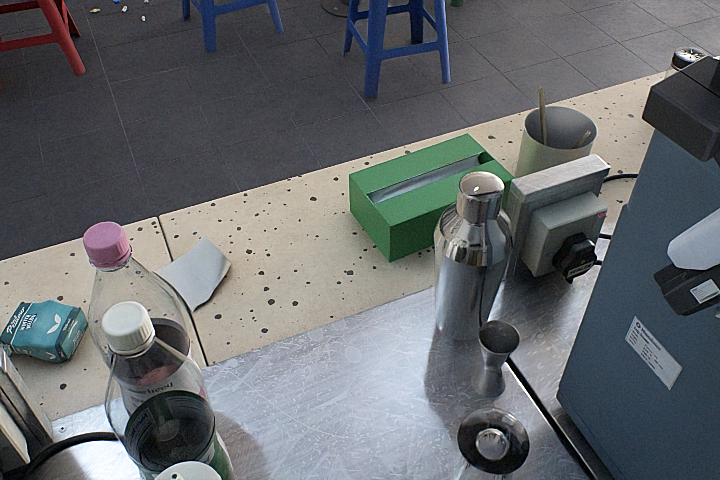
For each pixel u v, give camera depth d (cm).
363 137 252.5
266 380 78.4
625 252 56.2
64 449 72.6
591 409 68.6
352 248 95.7
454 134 113.9
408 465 71.1
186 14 316.7
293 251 95.4
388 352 81.0
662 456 59.8
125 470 70.9
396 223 89.1
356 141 250.9
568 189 81.4
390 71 283.8
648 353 57.3
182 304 88.9
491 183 68.1
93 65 288.5
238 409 75.8
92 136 254.0
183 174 238.4
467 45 298.0
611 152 110.3
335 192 103.9
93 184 235.0
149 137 253.4
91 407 76.2
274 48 297.2
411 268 93.0
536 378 78.4
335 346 81.7
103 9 323.0
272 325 86.4
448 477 70.2
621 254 56.8
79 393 79.7
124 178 237.2
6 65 288.9
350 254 94.9
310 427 74.2
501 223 70.4
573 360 69.0
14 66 288.3
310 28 309.2
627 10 319.1
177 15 318.5
